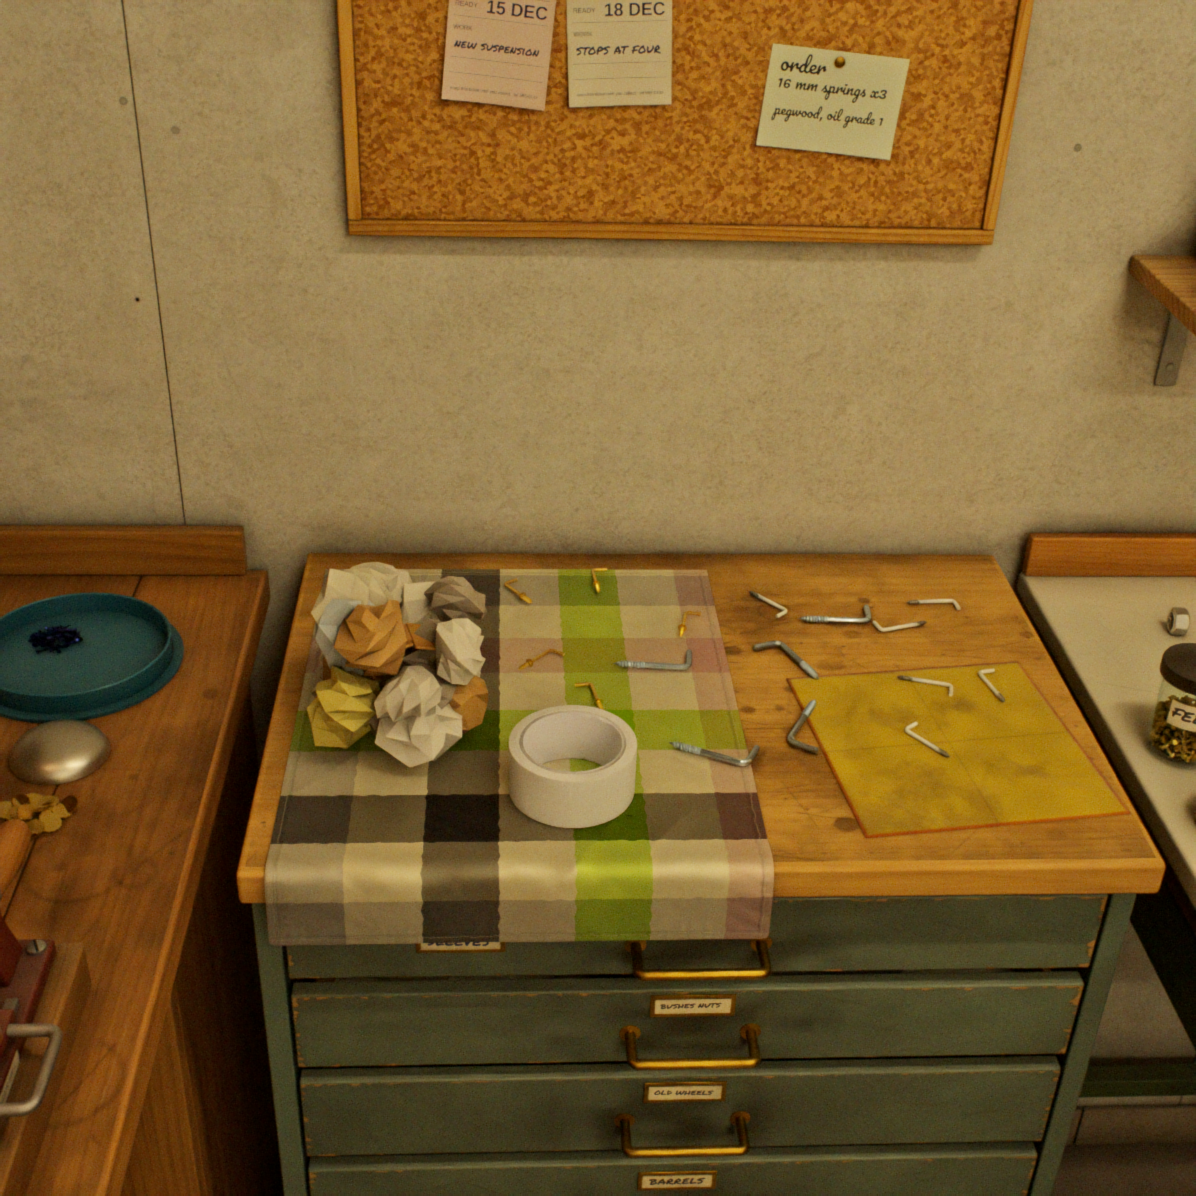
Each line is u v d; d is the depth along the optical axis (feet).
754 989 4.068
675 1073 4.231
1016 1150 4.486
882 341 4.780
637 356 4.764
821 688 4.424
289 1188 4.380
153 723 4.290
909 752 4.172
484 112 4.316
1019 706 4.378
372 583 3.970
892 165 4.455
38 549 4.906
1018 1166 4.498
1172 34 4.343
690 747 4.125
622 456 4.939
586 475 4.968
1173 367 4.851
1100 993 4.142
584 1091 4.236
